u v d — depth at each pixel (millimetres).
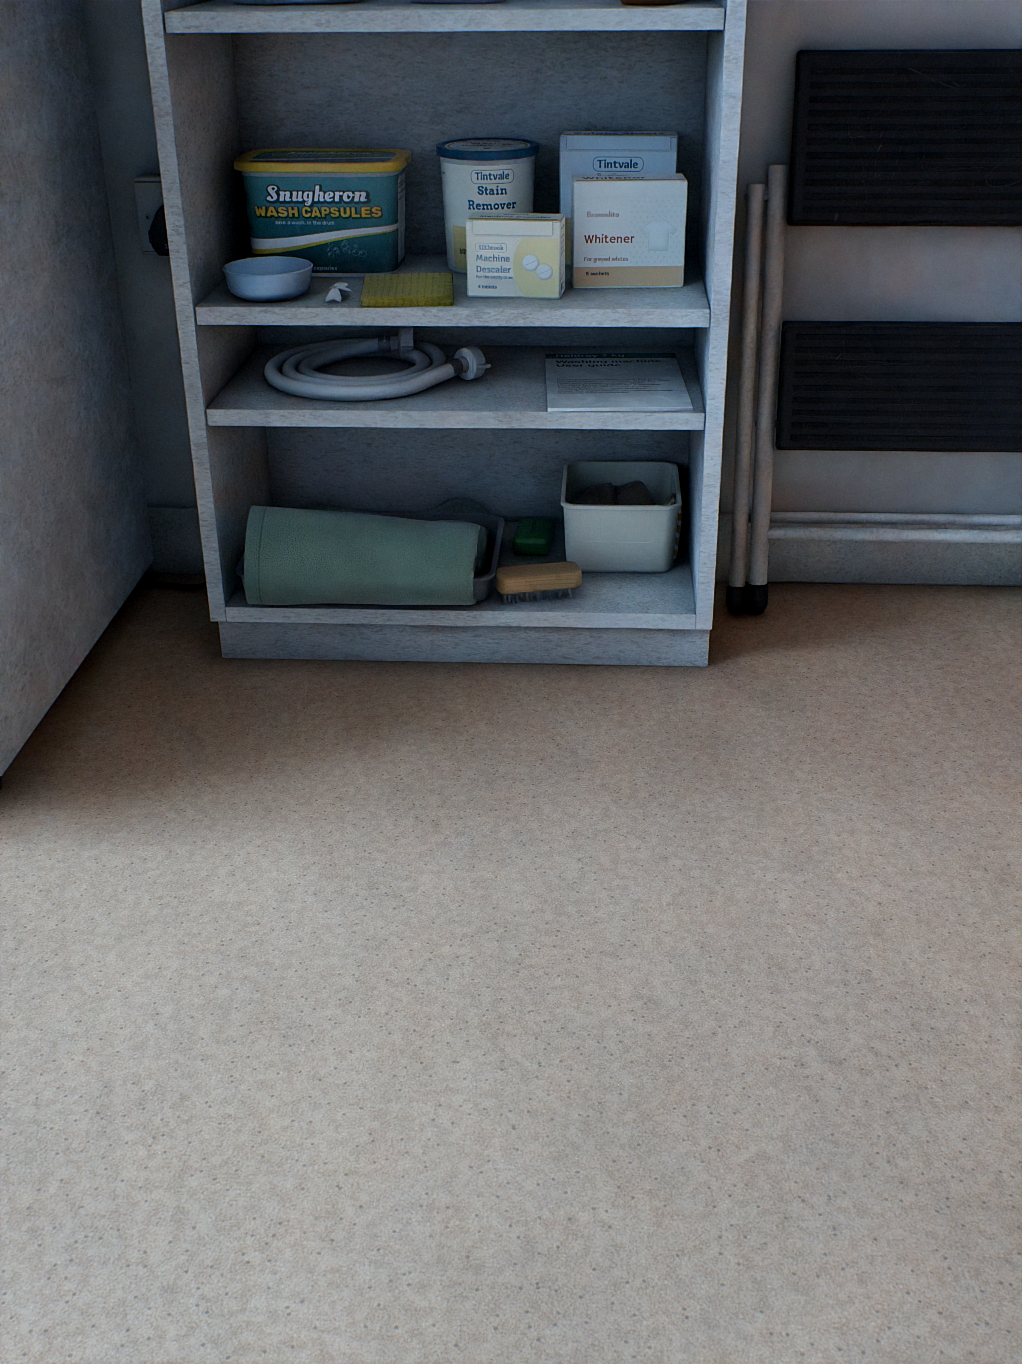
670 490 1806
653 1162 1015
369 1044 1124
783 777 1463
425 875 1320
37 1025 1146
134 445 1775
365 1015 1153
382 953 1222
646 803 1422
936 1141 1030
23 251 1426
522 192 1587
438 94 1641
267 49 1631
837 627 1765
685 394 1563
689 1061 1104
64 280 1536
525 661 1687
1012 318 1727
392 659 1696
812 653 1705
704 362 1554
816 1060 1104
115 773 1481
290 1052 1117
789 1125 1045
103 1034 1137
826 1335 891
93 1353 885
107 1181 1005
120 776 1476
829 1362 875
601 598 1655
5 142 1379
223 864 1338
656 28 1357
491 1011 1156
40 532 1483
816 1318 902
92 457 1630
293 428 1826
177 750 1521
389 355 1709
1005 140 1595
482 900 1286
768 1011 1153
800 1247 950
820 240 1700
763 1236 958
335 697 1620
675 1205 982
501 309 1482
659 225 1527
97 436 1645
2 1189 999
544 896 1290
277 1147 1031
